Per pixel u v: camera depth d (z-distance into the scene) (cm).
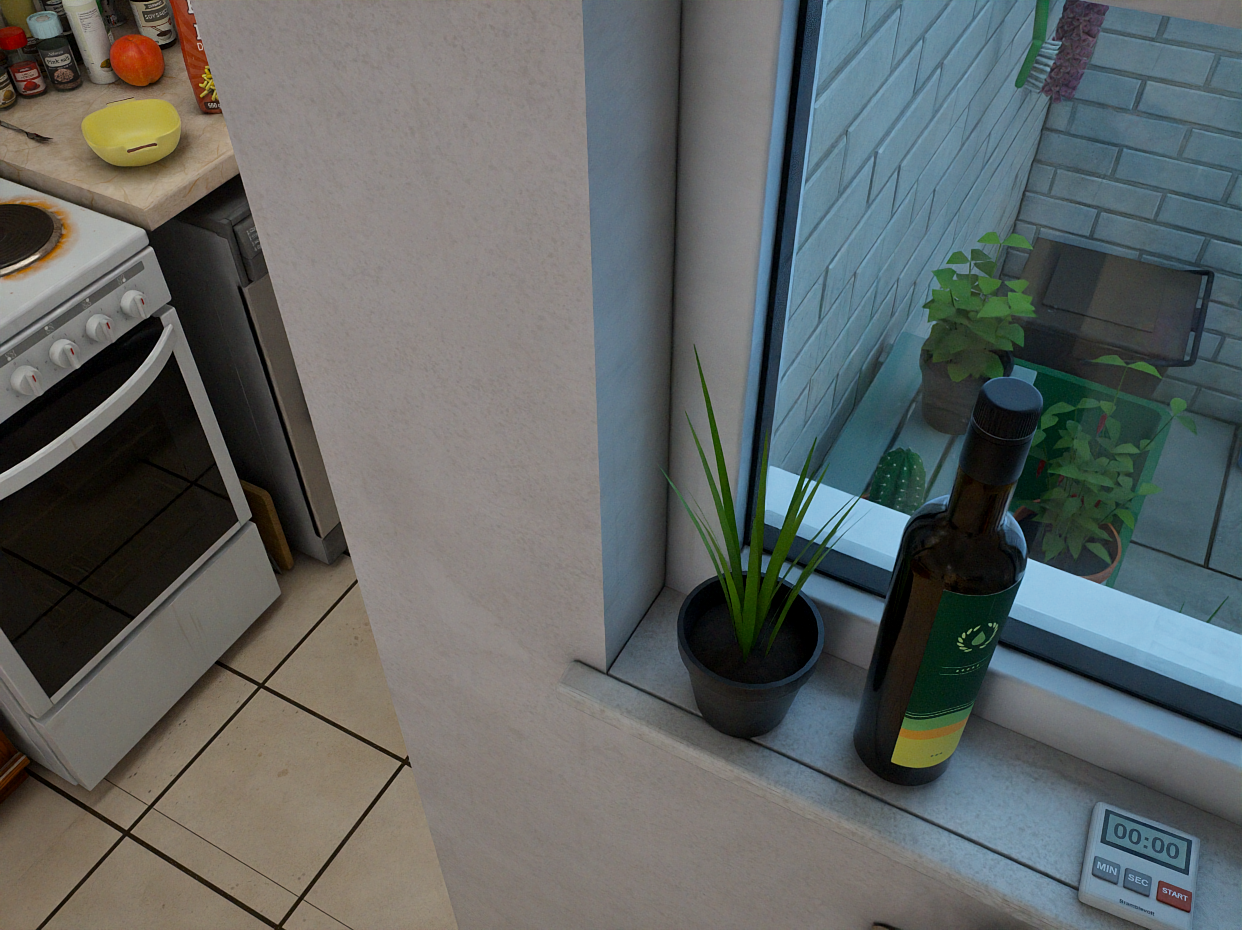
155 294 164.3
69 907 179.4
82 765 185.0
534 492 72.1
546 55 49.5
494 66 51.3
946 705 67.8
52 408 154.9
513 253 58.7
